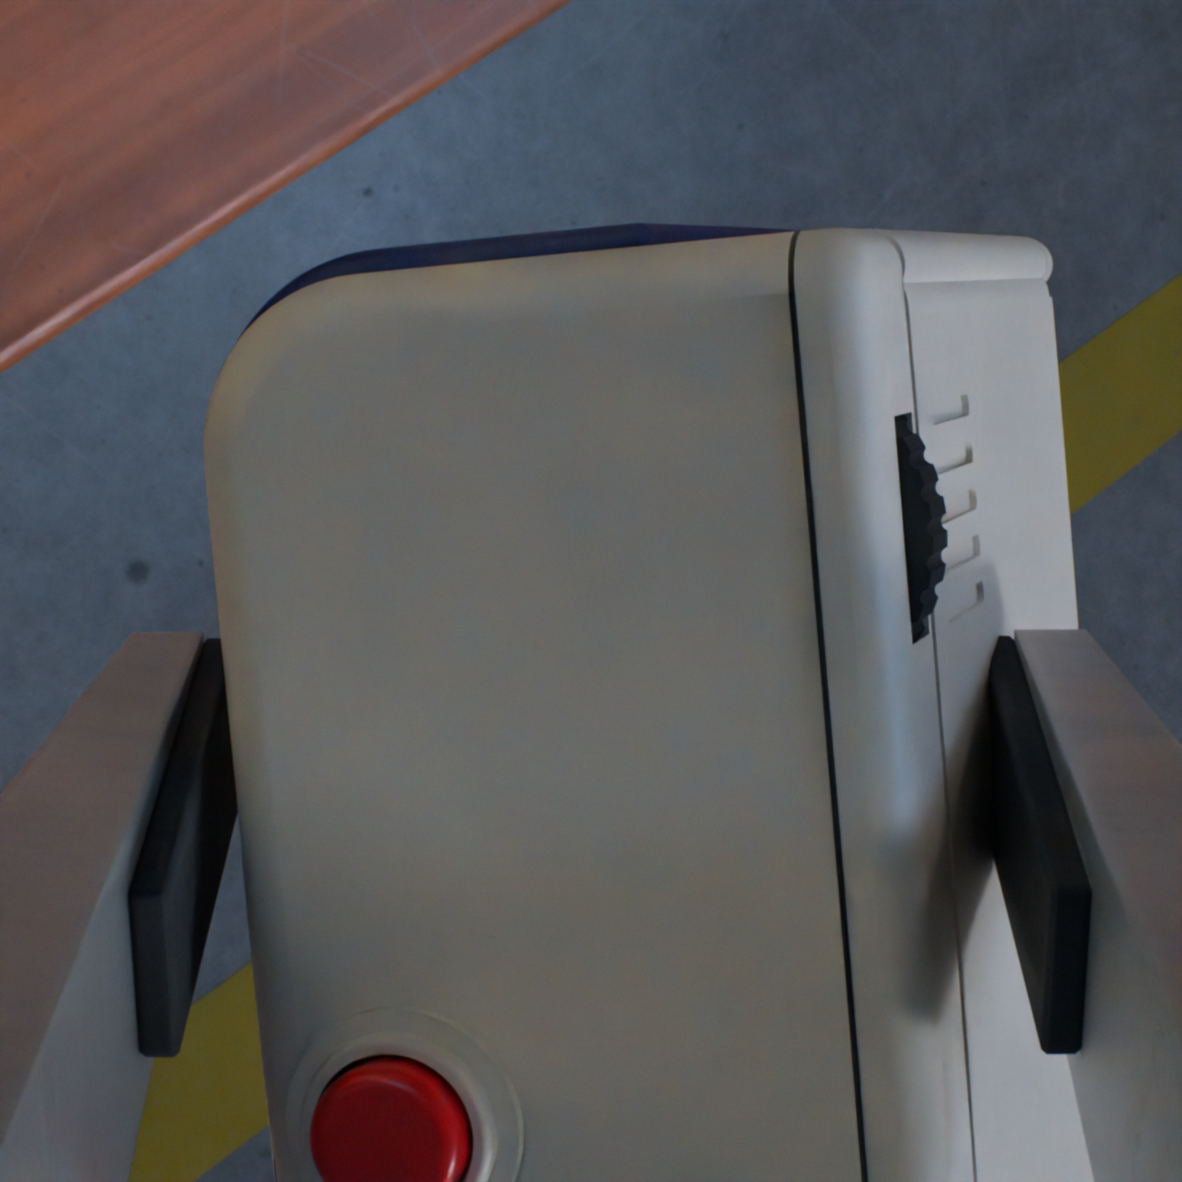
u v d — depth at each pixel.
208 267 1.540
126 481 1.537
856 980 0.154
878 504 0.152
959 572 0.169
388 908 0.160
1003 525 0.185
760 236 0.154
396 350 0.157
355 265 0.164
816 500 0.152
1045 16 1.738
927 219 1.722
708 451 0.153
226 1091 1.609
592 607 0.156
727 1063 0.156
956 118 1.721
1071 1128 0.196
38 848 0.149
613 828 0.157
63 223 0.452
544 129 1.611
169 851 0.155
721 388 0.153
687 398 0.154
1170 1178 0.129
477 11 0.476
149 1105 1.591
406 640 0.159
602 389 0.155
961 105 1.721
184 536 1.555
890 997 0.154
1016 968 0.179
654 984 0.157
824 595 0.153
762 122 1.667
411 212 1.584
